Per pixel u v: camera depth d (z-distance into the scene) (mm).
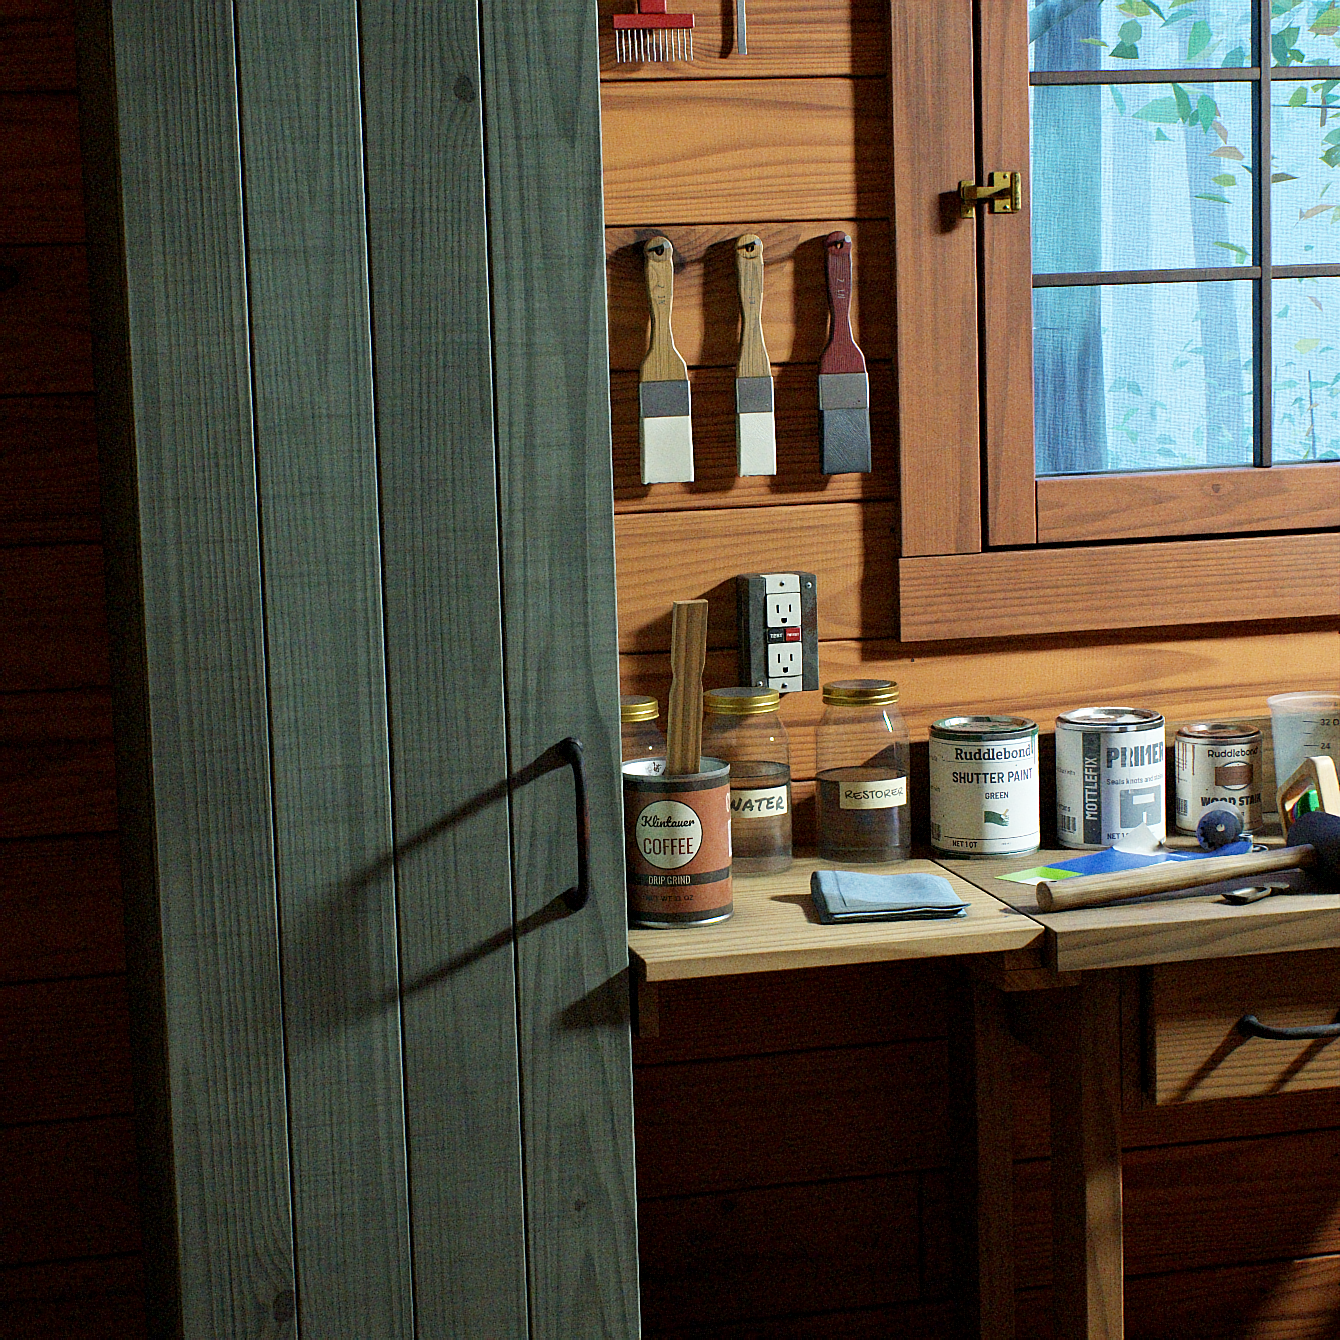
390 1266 2685
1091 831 3095
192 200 2530
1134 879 2842
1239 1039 2835
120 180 2515
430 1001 2663
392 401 2590
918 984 3212
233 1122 2636
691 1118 3172
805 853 3123
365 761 2623
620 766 2676
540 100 2587
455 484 2611
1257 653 3254
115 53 2501
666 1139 3168
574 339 2619
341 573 2598
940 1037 3230
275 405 2567
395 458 2596
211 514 2566
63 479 2942
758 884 2984
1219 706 3252
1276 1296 3355
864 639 3154
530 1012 2685
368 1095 2661
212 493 2564
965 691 3183
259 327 2556
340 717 2613
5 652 2950
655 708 2998
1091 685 3215
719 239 3062
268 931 2622
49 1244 3032
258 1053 2633
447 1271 2697
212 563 2571
